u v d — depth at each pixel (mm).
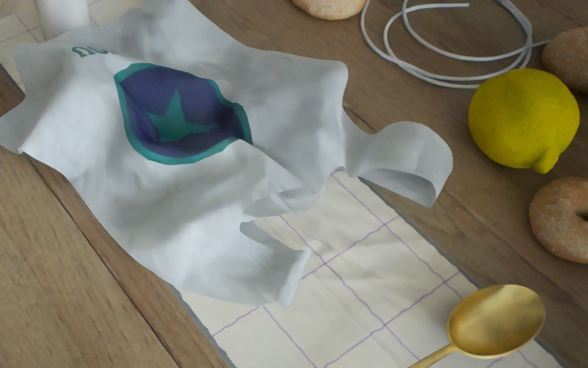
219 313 398
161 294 407
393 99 500
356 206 442
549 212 410
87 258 423
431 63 522
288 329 391
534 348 380
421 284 406
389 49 527
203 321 395
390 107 495
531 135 408
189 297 404
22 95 510
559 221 403
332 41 540
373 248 422
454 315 377
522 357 377
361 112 493
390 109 494
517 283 406
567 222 400
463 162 463
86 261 422
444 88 506
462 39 538
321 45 537
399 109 494
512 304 387
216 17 560
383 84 509
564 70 493
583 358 377
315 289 406
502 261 416
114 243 429
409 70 513
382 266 414
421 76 509
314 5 542
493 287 384
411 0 568
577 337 385
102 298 406
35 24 558
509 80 421
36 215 444
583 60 483
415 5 564
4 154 476
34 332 394
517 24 547
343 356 380
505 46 532
